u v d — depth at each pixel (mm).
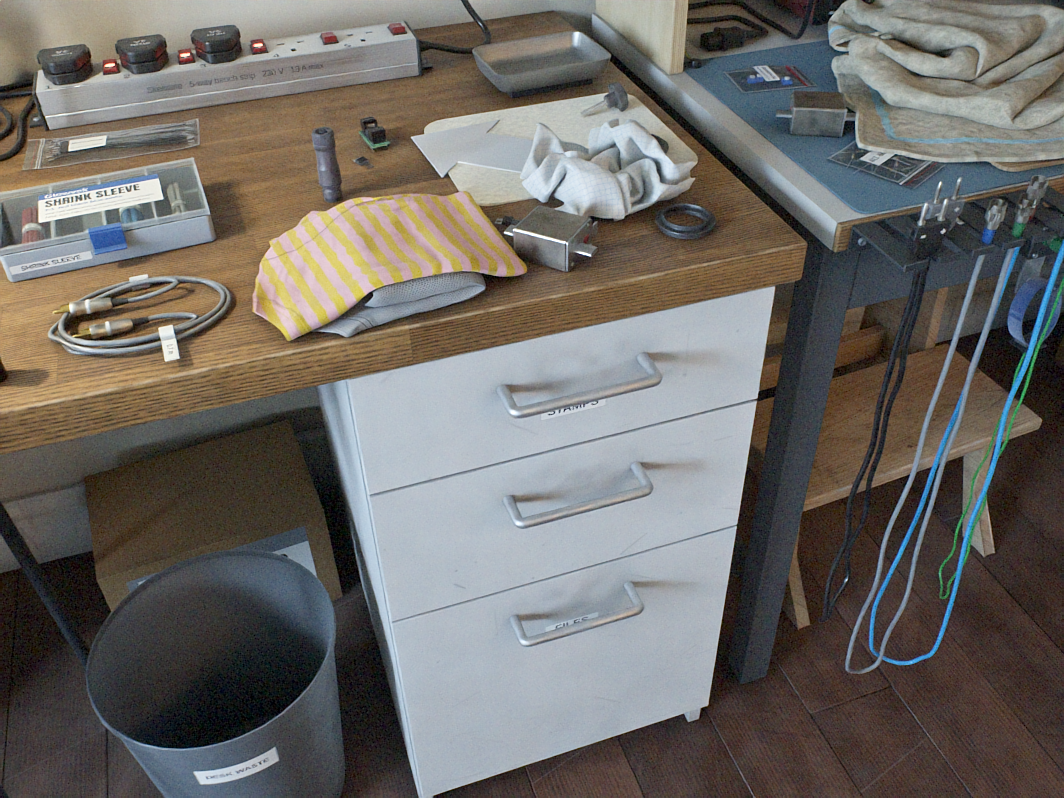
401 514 883
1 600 1503
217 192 929
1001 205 822
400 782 1262
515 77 1052
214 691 1274
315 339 745
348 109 1069
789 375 1028
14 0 1096
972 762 1267
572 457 911
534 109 1053
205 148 1002
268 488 1405
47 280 817
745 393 936
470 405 832
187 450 1471
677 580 1083
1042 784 1242
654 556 1043
